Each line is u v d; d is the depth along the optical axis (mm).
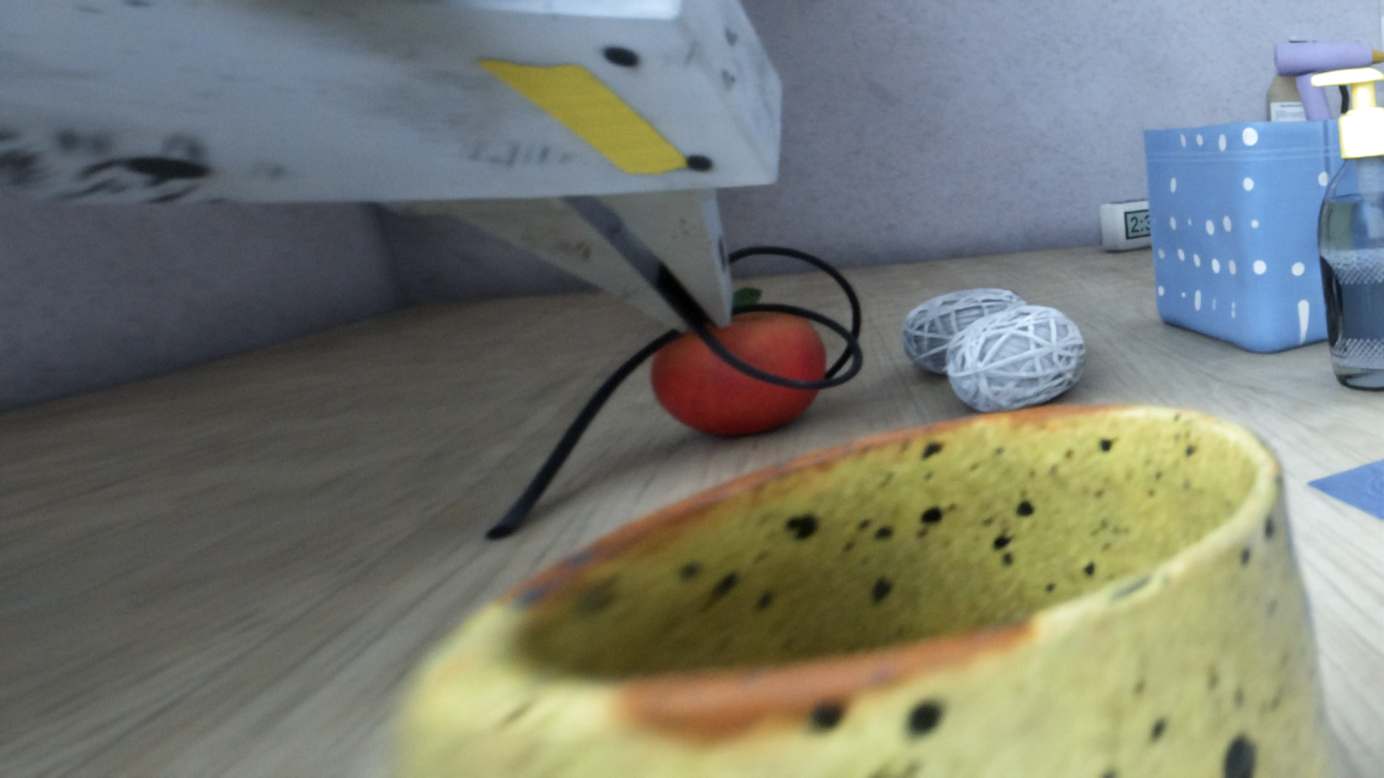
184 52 283
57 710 302
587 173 323
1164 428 144
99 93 289
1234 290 575
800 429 458
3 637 353
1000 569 152
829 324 469
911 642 147
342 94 293
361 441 511
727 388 431
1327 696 214
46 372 682
